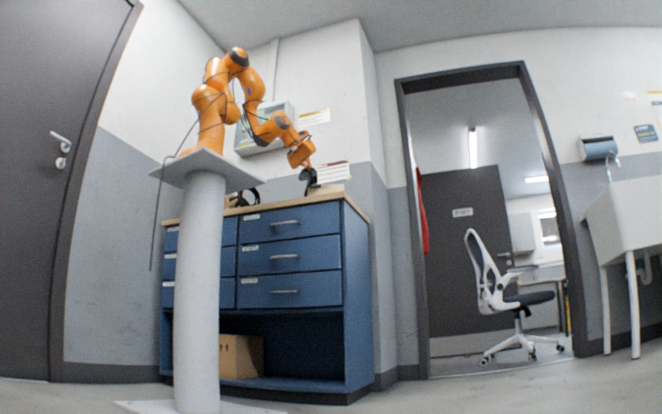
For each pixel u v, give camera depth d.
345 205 1.603
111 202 1.610
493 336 3.424
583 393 0.909
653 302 1.614
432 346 3.599
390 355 1.934
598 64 2.184
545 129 2.200
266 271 1.598
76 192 1.388
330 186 1.779
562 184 2.059
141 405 1.018
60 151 1.320
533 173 5.139
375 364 1.723
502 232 3.729
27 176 1.138
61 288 1.236
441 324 3.645
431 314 3.713
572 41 2.314
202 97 1.370
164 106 2.061
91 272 1.429
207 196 1.270
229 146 2.486
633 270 1.290
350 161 2.124
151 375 1.646
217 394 1.096
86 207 1.452
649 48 2.037
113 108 1.654
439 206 4.052
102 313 1.444
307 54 2.527
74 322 1.276
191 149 1.271
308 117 2.326
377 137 2.413
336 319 1.823
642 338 1.578
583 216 1.862
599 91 2.130
